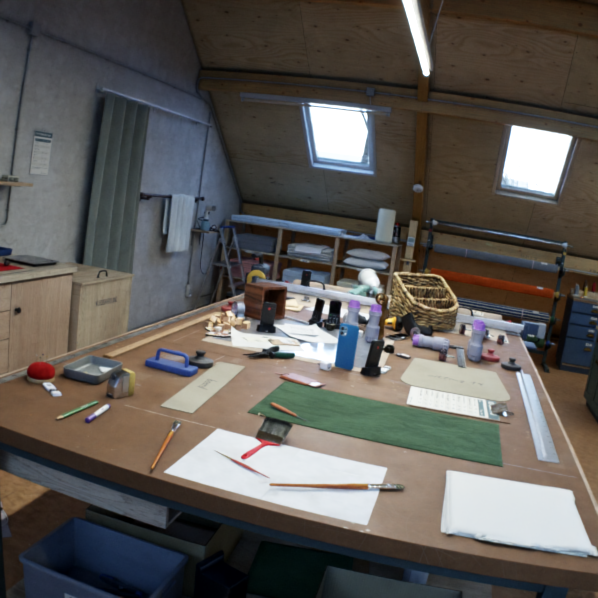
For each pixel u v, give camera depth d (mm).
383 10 5127
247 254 8869
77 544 1802
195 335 2451
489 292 8545
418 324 3215
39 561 1615
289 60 5942
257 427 1582
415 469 1440
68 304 3747
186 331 2494
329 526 1132
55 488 1460
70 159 4481
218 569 1610
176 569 1627
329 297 3793
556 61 5017
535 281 7997
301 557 2091
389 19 5195
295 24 5525
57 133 4259
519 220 7047
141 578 1753
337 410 1791
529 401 2084
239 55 6046
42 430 1336
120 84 4926
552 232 7045
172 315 6777
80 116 4487
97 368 1836
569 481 1443
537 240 6779
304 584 1925
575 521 1197
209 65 6269
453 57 5355
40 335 3506
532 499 1301
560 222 6849
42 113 4042
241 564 2007
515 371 2579
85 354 1969
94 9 4325
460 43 5194
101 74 4629
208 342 2372
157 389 1752
